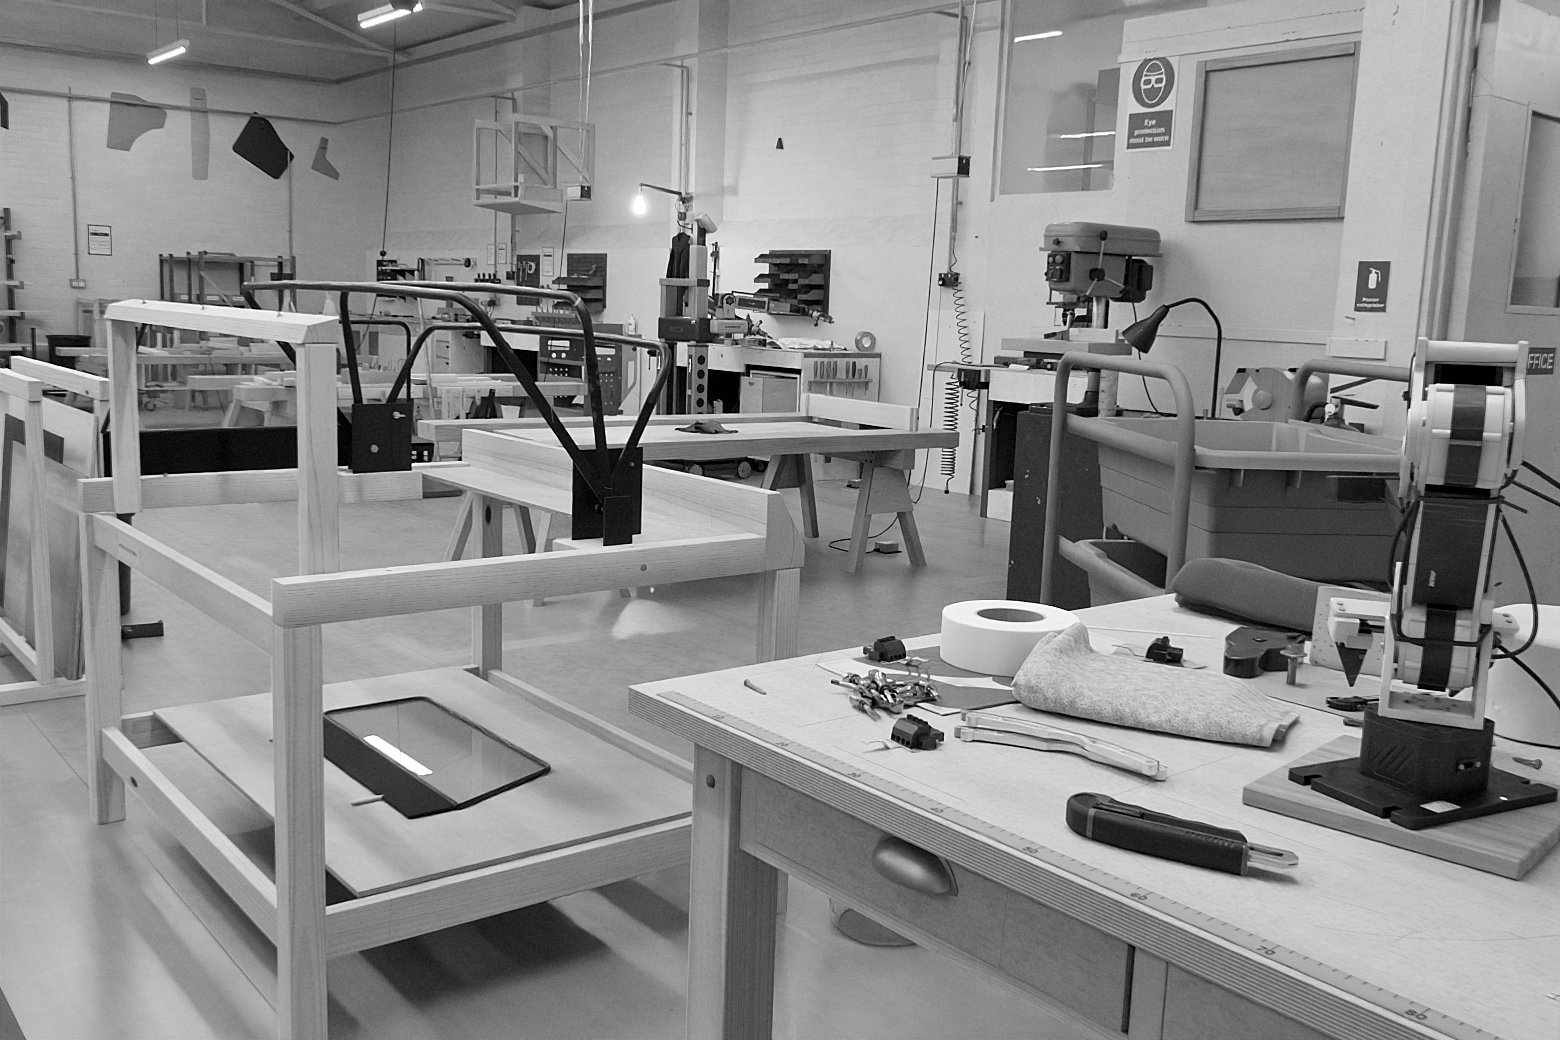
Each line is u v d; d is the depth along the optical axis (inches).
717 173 461.03
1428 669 45.14
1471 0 124.11
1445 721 44.91
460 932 107.84
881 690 55.66
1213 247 209.39
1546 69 132.56
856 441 247.41
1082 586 204.35
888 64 399.09
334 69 644.67
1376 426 132.51
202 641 191.23
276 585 84.60
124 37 588.32
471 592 91.65
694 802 58.08
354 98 652.32
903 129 396.19
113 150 591.84
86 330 595.24
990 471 326.72
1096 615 74.25
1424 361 43.35
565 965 103.18
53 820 126.94
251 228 631.67
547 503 121.24
